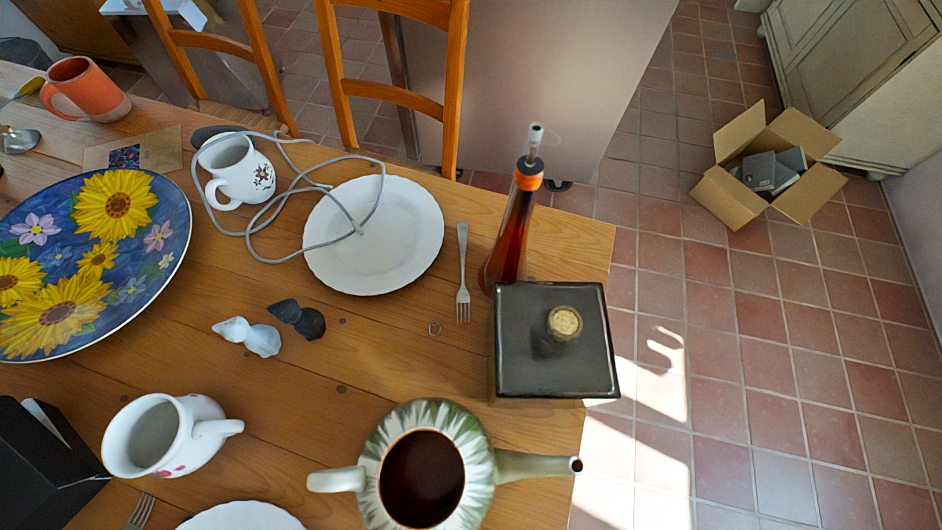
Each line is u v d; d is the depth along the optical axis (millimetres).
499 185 1675
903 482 1153
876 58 1387
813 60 1718
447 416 411
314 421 512
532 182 358
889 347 1359
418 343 567
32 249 602
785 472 1161
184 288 601
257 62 1056
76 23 1737
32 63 1621
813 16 1776
